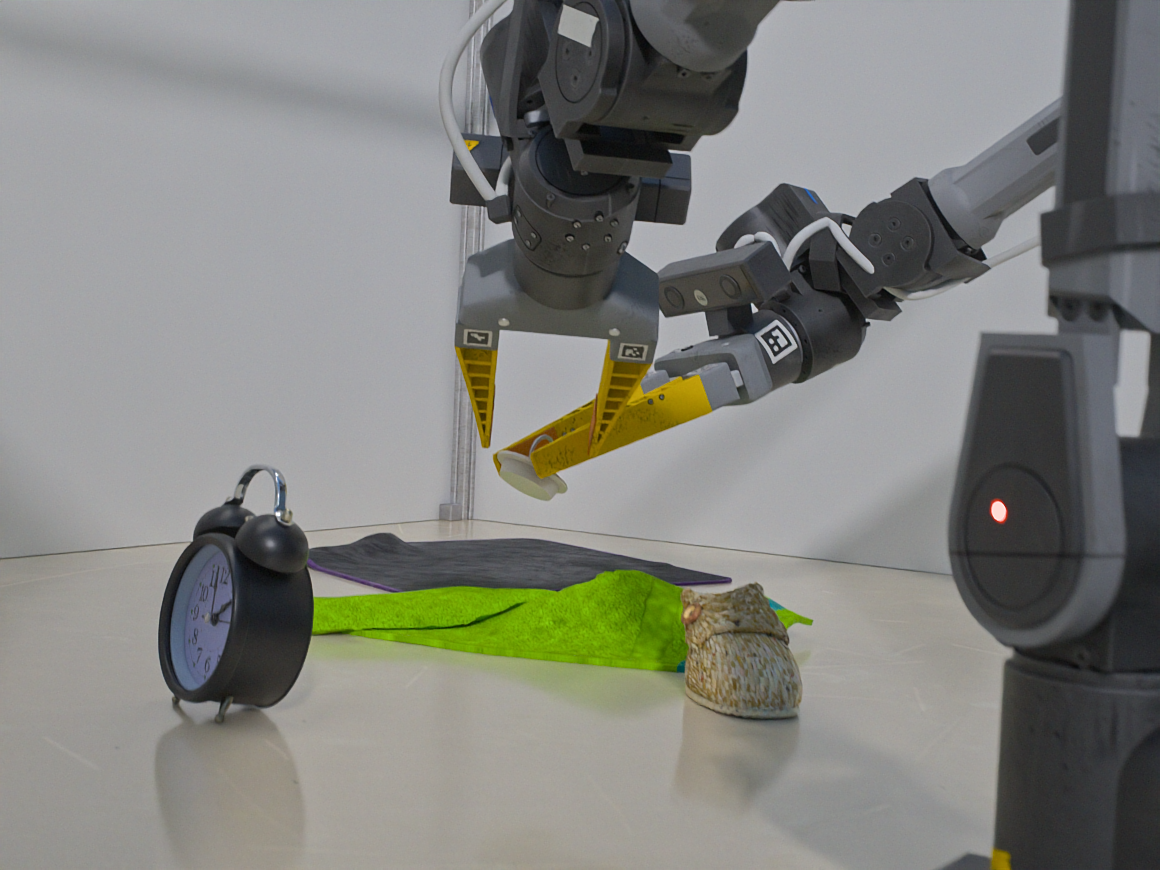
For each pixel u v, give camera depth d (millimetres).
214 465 1642
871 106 1657
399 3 1815
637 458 1817
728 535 1756
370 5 1779
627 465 1825
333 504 1782
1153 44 474
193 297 1607
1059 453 472
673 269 1150
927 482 1631
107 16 1504
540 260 827
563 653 1093
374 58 1789
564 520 1873
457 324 903
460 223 1922
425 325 1884
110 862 640
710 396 1061
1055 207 500
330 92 1739
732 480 1752
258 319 1677
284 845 670
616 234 813
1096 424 465
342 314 1774
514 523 1912
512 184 886
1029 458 482
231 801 730
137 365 1557
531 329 891
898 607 1392
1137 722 478
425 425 1895
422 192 1865
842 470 1682
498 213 836
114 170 1522
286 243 1702
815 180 1693
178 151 1580
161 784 753
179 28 1572
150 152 1554
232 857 652
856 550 1675
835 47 1678
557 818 726
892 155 1646
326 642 1120
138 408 1562
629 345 911
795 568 1620
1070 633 476
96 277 1513
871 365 1662
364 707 928
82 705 903
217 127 1617
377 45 1791
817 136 1690
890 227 1098
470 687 994
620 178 796
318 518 1765
